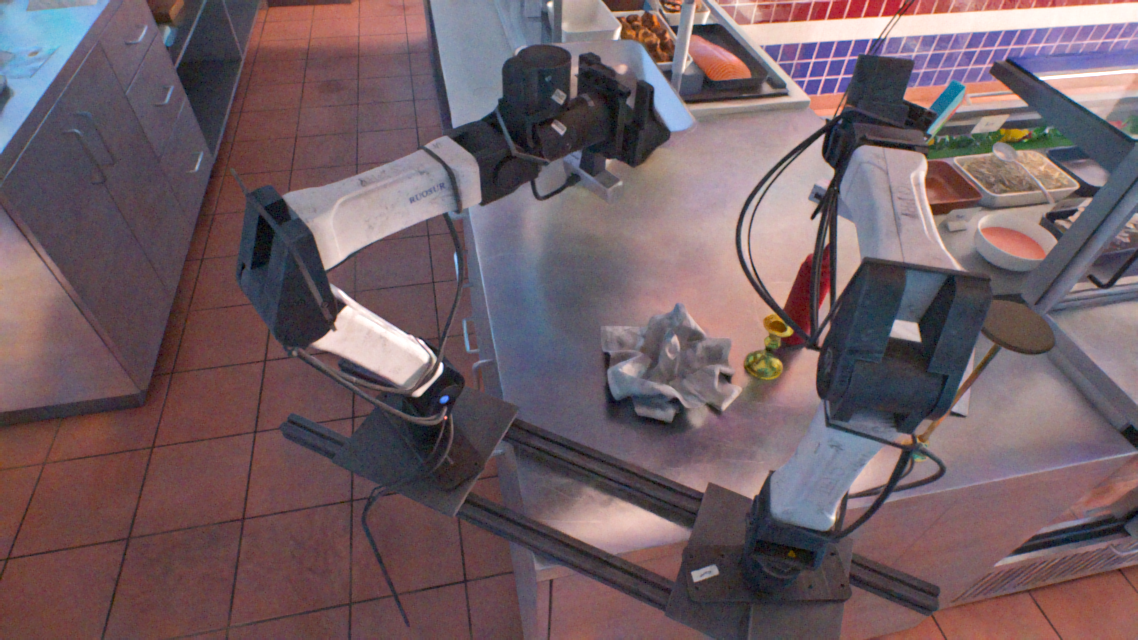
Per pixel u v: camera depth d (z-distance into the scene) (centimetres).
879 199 55.3
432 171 62.0
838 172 64.7
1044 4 336.7
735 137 158.3
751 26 311.6
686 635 119.1
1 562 170.3
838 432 55.2
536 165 68.1
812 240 131.1
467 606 166.2
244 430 200.9
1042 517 111.8
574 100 72.1
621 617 103.4
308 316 59.4
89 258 174.8
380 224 61.2
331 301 60.1
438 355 78.6
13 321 168.8
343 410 207.3
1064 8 341.0
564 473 92.2
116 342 182.9
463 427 92.8
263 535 177.7
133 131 210.8
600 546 84.9
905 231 51.6
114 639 158.2
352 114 337.0
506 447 115.8
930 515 98.7
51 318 170.6
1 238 151.4
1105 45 364.4
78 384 189.5
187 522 179.6
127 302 192.0
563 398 101.5
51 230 159.6
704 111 165.1
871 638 163.8
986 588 151.4
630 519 87.6
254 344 225.5
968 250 135.2
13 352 176.1
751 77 174.1
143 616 162.1
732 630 74.6
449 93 169.3
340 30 409.1
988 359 80.5
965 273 47.4
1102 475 102.0
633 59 130.5
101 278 179.5
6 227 149.7
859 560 81.5
